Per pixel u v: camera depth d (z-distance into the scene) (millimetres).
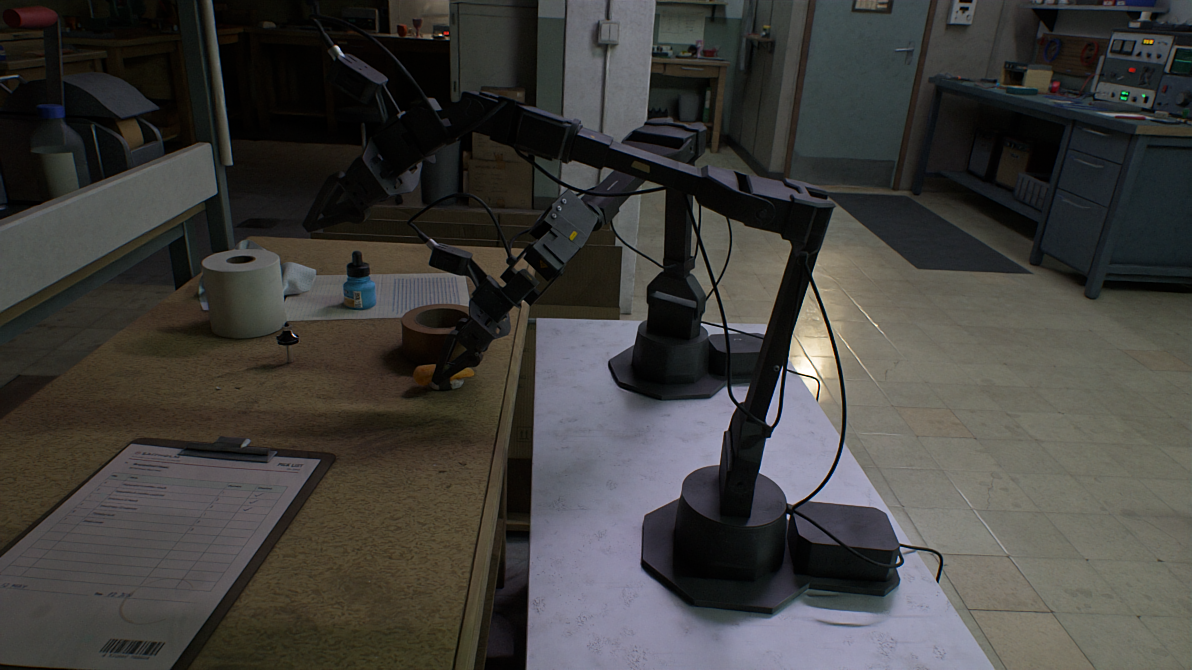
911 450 2530
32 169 1347
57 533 737
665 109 7417
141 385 1014
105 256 1256
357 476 853
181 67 5694
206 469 843
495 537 1705
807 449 1195
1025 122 5855
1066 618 1863
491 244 1874
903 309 3721
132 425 924
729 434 946
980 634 1798
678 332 1357
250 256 1178
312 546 745
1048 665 1725
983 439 2621
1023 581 1975
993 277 4249
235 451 868
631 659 799
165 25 6325
